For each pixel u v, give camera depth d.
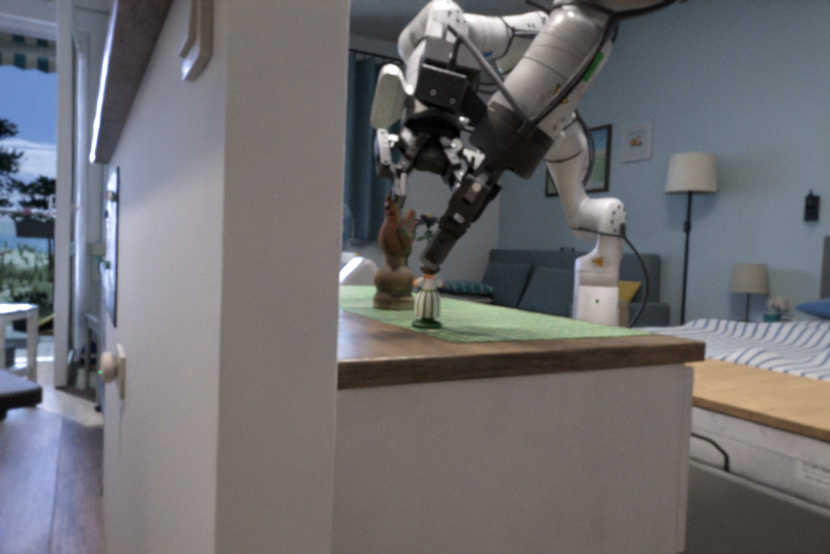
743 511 1.570
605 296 1.308
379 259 5.456
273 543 0.413
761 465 1.584
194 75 0.473
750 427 0.867
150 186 0.793
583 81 0.583
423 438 0.494
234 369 0.394
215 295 0.403
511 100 0.576
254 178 0.392
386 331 0.617
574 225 1.342
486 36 0.955
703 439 1.670
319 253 0.416
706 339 2.479
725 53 3.940
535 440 0.549
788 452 0.822
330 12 0.410
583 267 1.323
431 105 0.625
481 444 0.521
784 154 3.601
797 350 2.256
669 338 0.652
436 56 0.694
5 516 1.944
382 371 0.467
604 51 0.577
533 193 5.584
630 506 0.611
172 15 0.615
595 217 1.302
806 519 1.436
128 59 0.824
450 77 0.591
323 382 0.422
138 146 0.968
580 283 1.330
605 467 0.592
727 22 3.932
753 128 3.768
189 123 0.511
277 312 0.405
